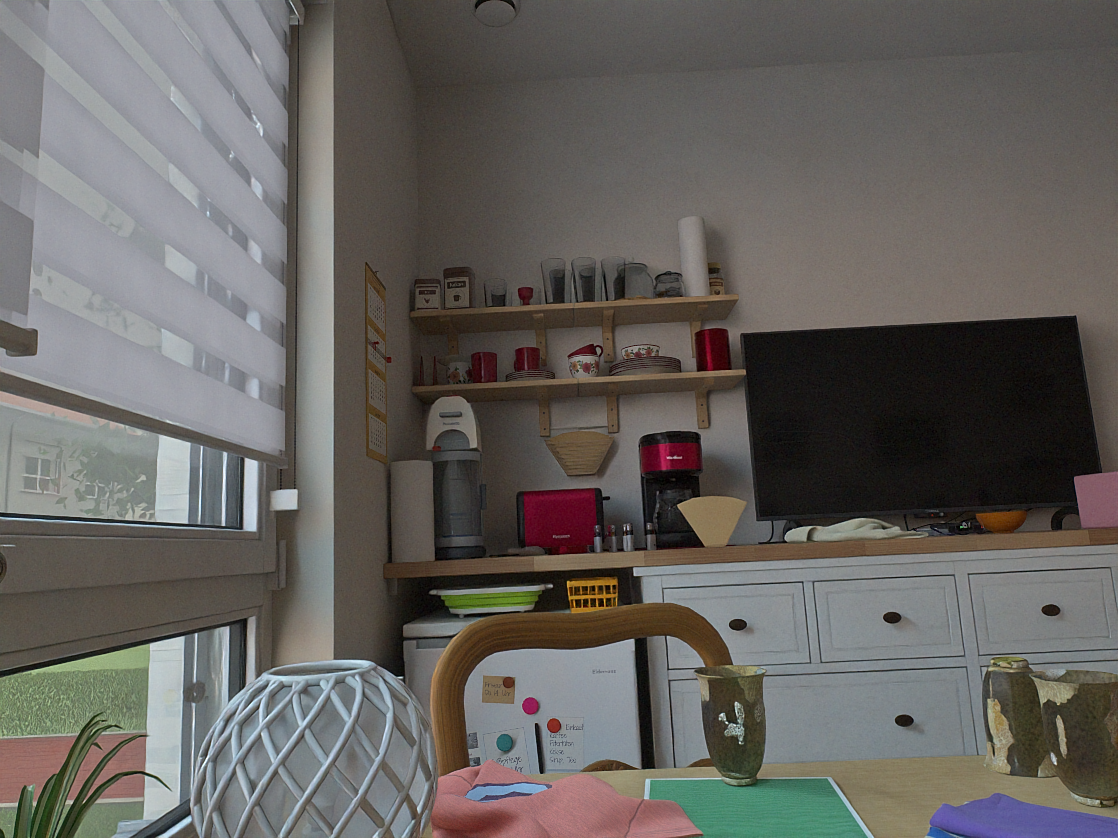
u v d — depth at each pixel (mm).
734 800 789
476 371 2326
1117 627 1857
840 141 2665
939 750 1822
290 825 537
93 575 929
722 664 1214
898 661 1858
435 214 2660
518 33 2481
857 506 2312
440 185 2677
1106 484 1969
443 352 2578
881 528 1972
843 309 2567
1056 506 2296
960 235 2598
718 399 2528
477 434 2110
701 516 2011
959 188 2626
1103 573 1879
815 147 2664
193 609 1207
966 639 1863
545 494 2242
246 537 1383
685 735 1845
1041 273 2569
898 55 2691
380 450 1943
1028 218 2602
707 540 2002
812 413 2361
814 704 1847
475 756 1768
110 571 964
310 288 1628
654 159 2672
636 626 1198
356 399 1761
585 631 1165
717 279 2503
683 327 2571
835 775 867
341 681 610
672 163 2668
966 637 1863
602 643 1177
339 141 1730
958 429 2342
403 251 2378
